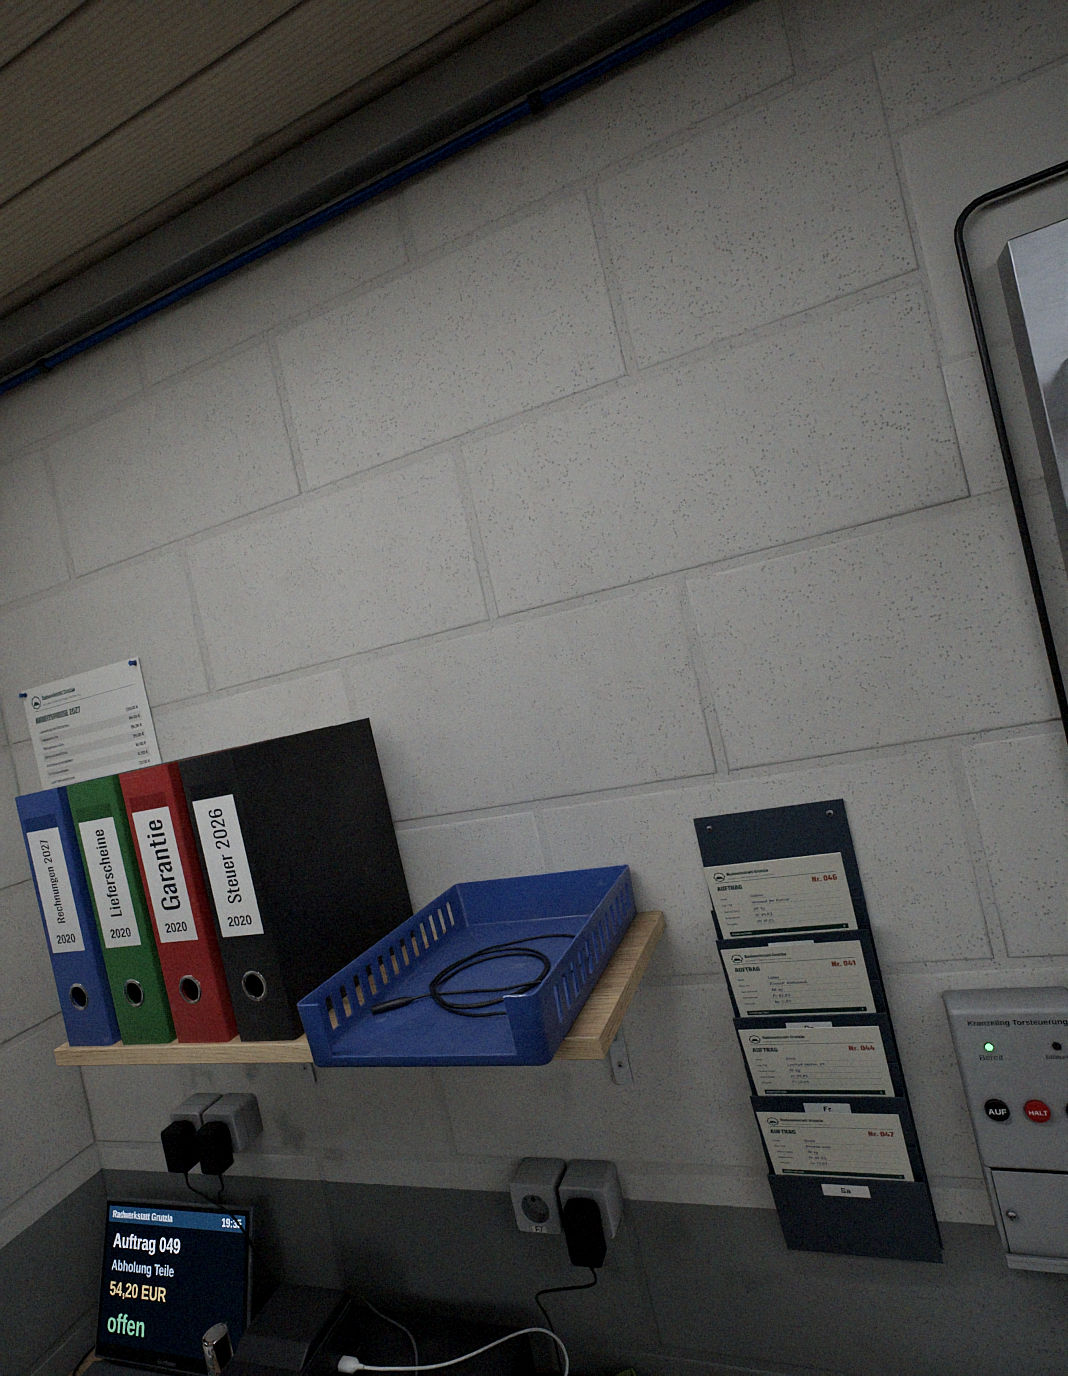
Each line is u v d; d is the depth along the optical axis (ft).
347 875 3.017
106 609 4.032
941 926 2.663
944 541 2.562
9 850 4.287
